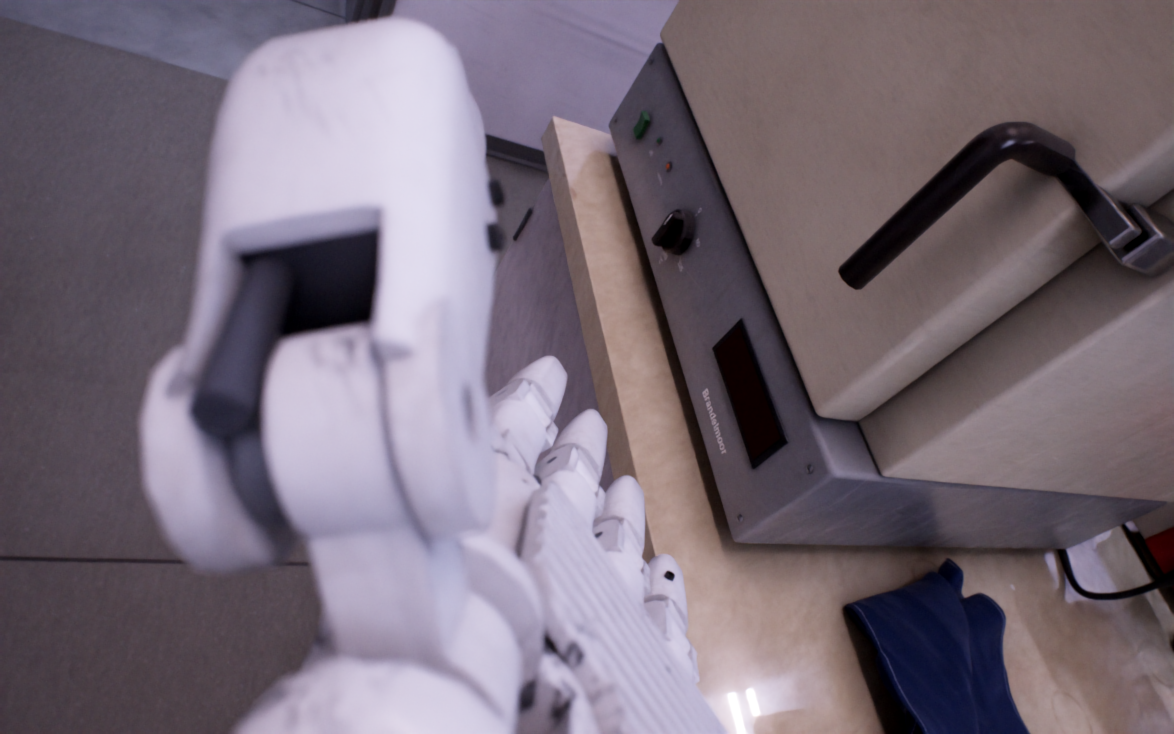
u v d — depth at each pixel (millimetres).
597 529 171
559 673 61
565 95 1921
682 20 625
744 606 478
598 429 195
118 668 958
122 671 958
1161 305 322
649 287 634
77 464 1080
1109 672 622
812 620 498
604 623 72
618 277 621
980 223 352
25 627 936
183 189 1469
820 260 443
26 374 1119
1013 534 594
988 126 355
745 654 456
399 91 52
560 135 711
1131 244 302
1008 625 595
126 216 1369
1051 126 327
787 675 461
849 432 447
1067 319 350
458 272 50
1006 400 375
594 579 78
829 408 424
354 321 52
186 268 1366
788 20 501
